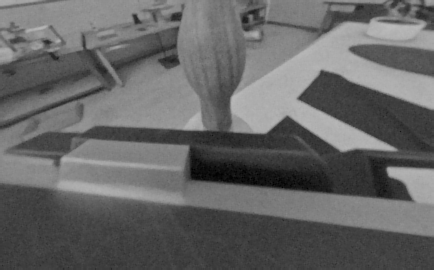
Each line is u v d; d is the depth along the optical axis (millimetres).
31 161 990
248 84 429
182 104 1304
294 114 325
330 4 1712
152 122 1168
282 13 2734
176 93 1441
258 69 1652
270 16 2949
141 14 1919
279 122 311
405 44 531
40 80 1628
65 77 1682
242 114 339
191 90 1457
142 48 2141
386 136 264
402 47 504
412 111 301
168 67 1879
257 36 1900
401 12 516
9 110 1276
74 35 1509
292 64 494
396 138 260
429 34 577
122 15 1798
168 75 1734
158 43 2252
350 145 259
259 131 299
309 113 324
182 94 1419
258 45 2017
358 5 1577
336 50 544
